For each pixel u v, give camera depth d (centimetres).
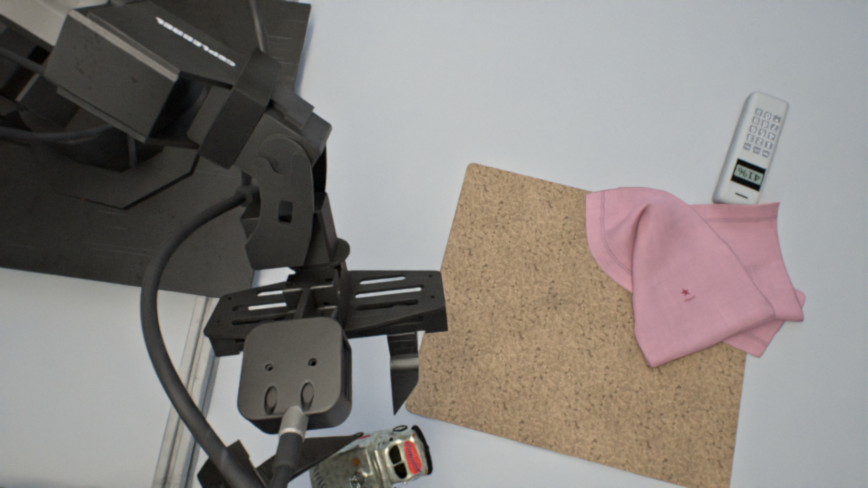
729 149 62.0
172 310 58.6
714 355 57.5
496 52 65.7
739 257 58.9
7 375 57.0
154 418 56.1
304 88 64.5
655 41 66.1
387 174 62.2
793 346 58.0
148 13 23.3
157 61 20.8
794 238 60.7
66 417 56.1
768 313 56.6
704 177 62.2
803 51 65.9
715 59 65.6
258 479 34.8
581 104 64.2
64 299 58.8
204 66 22.9
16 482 54.7
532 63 65.4
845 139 63.3
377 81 64.8
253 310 31.9
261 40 27.2
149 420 56.1
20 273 59.5
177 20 24.9
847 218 61.2
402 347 32.4
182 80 22.0
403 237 60.5
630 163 62.6
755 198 59.2
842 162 62.7
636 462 55.1
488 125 63.6
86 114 50.9
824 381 57.2
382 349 57.8
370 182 61.9
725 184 59.7
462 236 60.3
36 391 56.7
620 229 58.1
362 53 65.6
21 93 45.1
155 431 55.8
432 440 55.8
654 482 54.9
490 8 67.0
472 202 61.2
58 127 50.6
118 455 55.3
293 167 25.0
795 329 58.4
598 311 58.5
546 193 61.5
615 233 58.5
